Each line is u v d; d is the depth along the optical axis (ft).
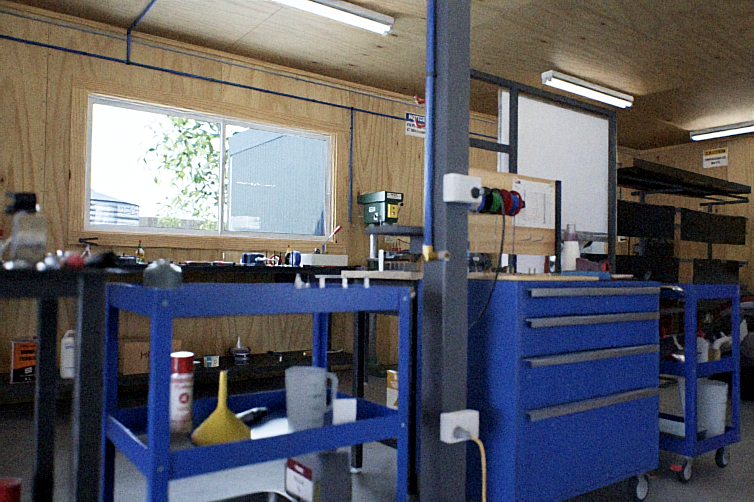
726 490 8.280
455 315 5.883
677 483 8.528
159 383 4.034
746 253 23.474
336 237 17.417
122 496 7.740
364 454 9.650
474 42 14.577
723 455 9.169
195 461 4.183
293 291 4.654
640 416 7.462
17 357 11.358
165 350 4.061
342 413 5.289
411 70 16.689
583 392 6.773
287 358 15.002
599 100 19.319
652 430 7.622
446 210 5.828
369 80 17.627
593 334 6.899
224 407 5.051
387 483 8.355
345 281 5.183
